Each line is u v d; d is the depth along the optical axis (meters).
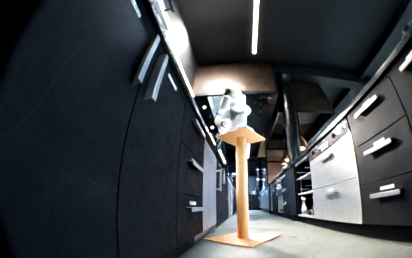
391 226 0.637
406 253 0.388
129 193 0.372
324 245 0.891
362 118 0.873
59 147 0.164
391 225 0.584
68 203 0.174
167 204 0.603
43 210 0.115
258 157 8.912
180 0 1.756
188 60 2.633
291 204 2.577
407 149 0.523
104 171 0.284
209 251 0.938
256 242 1.144
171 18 1.679
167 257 0.653
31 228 0.081
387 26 1.746
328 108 3.251
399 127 0.568
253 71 3.115
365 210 0.831
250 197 9.460
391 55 0.502
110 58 0.267
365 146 0.863
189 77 2.771
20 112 0.074
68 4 0.087
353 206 0.969
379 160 0.734
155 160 0.532
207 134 1.348
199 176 1.122
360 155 0.918
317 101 3.301
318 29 2.307
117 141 0.333
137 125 0.421
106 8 0.190
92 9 0.153
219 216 1.917
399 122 0.565
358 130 0.928
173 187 0.676
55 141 0.154
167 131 0.633
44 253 0.089
